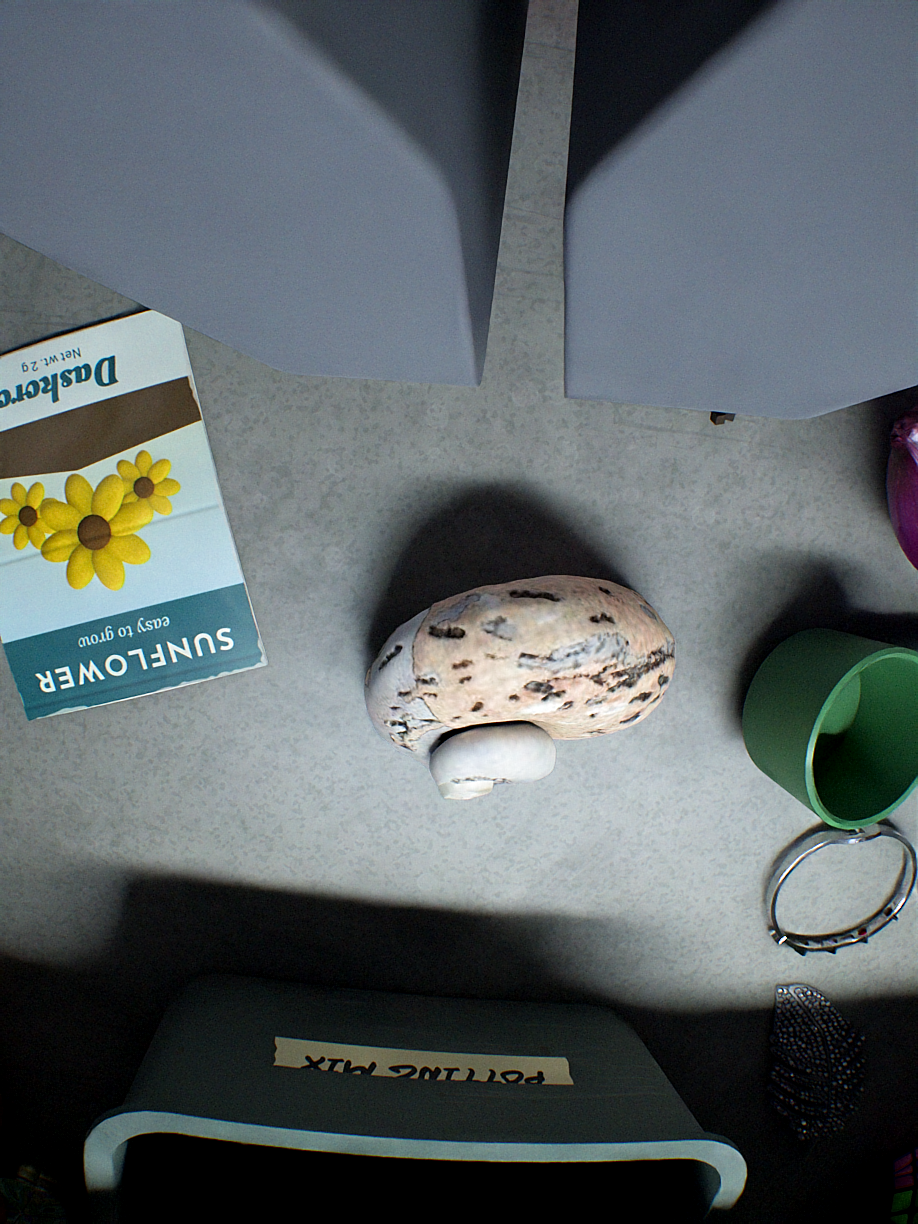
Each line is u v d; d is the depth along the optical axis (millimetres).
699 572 304
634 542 300
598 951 334
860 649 274
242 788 305
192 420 274
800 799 281
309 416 281
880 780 297
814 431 298
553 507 295
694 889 332
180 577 284
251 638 291
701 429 294
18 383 265
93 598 283
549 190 272
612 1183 288
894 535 309
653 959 337
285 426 281
